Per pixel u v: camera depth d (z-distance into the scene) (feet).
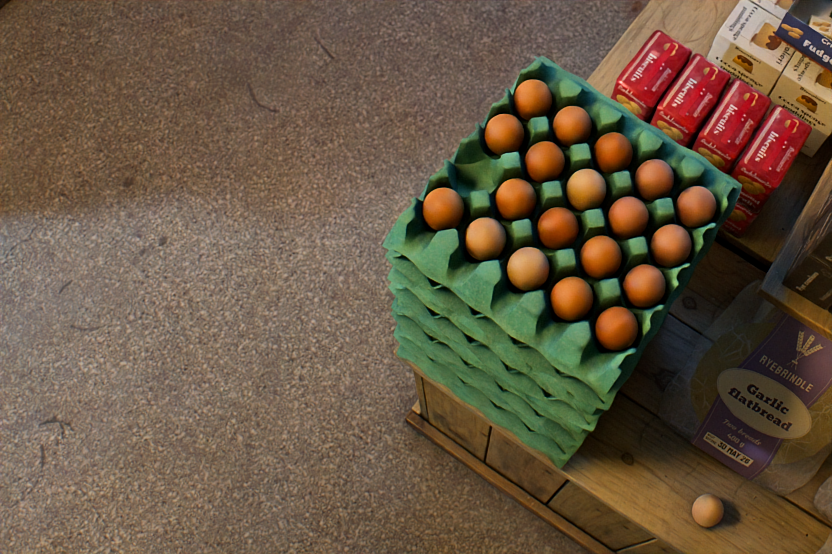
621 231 3.296
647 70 4.630
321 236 6.616
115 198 6.425
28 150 6.466
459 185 3.377
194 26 7.338
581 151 3.410
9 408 5.490
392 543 5.574
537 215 3.332
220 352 6.005
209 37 7.312
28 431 5.443
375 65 7.489
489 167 3.427
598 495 4.184
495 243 3.138
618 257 3.206
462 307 3.279
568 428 3.586
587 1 8.257
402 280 3.441
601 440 4.329
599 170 3.519
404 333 3.990
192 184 6.615
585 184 3.306
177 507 5.410
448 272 3.135
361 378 6.119
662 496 4.233
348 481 5.729
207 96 7.028
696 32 5.714
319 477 5.704
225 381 5.908
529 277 3.095
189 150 6.755
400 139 7.176
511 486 5.738
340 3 7.744
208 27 7.360
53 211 6.266
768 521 4.253
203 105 6.979
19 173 6.357
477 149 3.397
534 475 5.104
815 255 3.633
